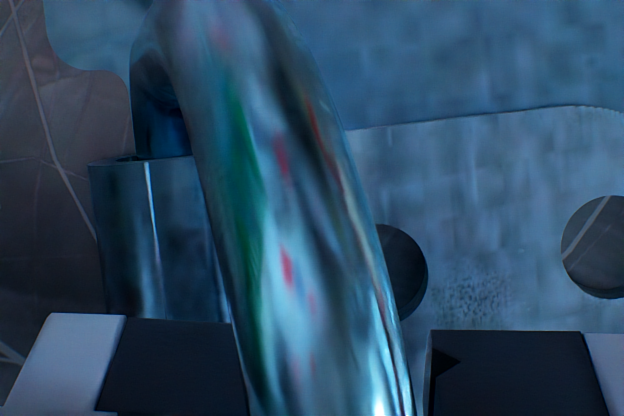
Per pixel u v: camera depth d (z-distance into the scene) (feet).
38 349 0.308
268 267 0.248
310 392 0.240
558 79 0.457
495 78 0.457
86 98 0.469
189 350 0.312
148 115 0.423
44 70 0.468
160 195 0.418
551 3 0.455
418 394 0.456
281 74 0.274
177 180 0.416
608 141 0.450
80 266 0.474
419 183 0.450
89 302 0.475
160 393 0.292
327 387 0.240
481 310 0.454
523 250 0.452
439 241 0.452
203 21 0.295
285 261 0.248
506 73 0.457
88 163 0.443
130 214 0.422
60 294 0.475
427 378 0.329
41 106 0.469
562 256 0.471
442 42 0.456
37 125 0.470
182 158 0.416
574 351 0.317
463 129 0.448
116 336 0.317
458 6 0.455
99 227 0.433
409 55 0.457
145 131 0.427
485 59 0.457
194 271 0.419
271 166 0.258
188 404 0.288
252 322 0.248
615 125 0.449
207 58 0.283
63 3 0.457
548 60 0.456
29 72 0.468
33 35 0.467
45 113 0.470
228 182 0.261
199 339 0.317
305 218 0.251
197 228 0.418
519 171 0.450
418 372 0.455
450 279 0.453
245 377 0.249
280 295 0.246
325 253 0.248
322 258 0.247
